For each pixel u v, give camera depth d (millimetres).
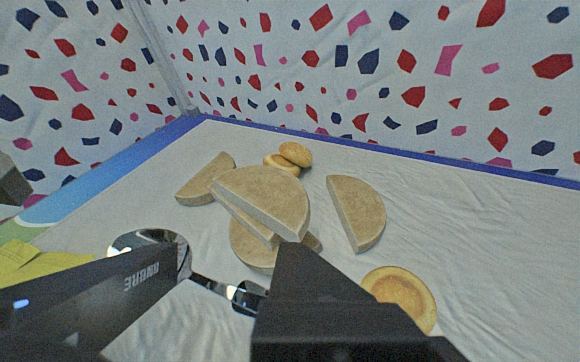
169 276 113
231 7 403
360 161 427
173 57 561
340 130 479
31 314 55
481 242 283
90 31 439
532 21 253
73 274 80
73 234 362
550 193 328
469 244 283
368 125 440
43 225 385
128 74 517
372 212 303
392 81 364
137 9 478
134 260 93
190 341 235
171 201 396
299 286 70
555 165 340
